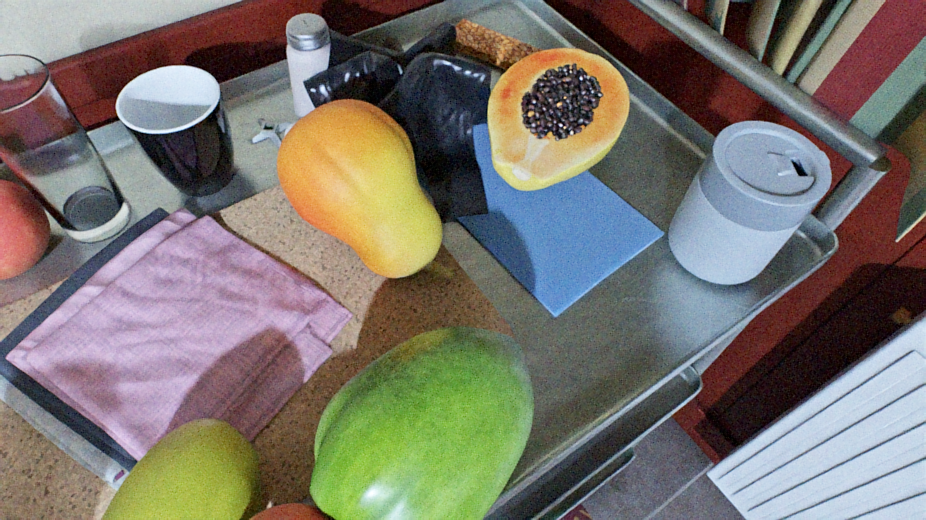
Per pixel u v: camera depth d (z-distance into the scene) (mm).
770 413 1076
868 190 519
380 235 471
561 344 505
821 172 463
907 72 472
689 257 531
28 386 453
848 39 484
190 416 442
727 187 459
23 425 447
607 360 499
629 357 501
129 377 453
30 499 418
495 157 533
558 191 598
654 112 666
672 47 888
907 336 656
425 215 484
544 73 595
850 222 778
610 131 554
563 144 543
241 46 659
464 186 585
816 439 845
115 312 481
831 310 865
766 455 949
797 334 939
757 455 968
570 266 547
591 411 473
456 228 570
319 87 569
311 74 583
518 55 698
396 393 354
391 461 335
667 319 523
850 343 864
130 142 616
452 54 634
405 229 474
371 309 513
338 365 483
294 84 601
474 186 587
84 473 429
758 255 496
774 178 463
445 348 372
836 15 483
